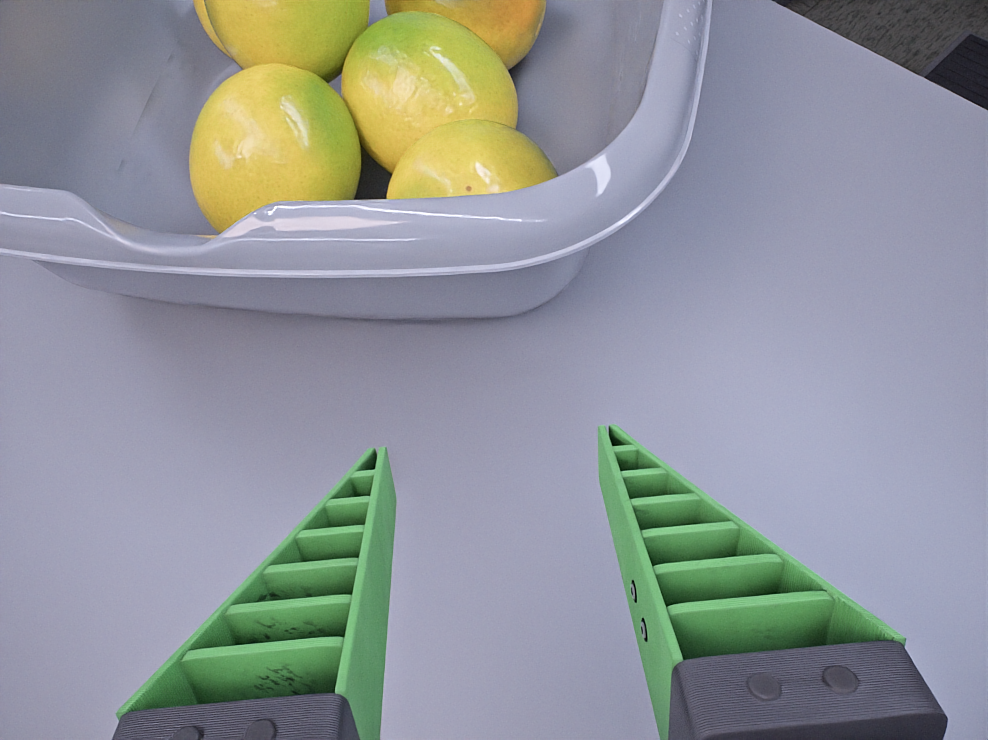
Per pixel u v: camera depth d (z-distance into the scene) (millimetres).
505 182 287
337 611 133
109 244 242
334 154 334
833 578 291
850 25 1444
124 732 111
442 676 286
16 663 301
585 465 320
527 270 282
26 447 346
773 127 398
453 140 292
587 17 428
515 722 277
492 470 323
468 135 293
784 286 353
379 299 306
